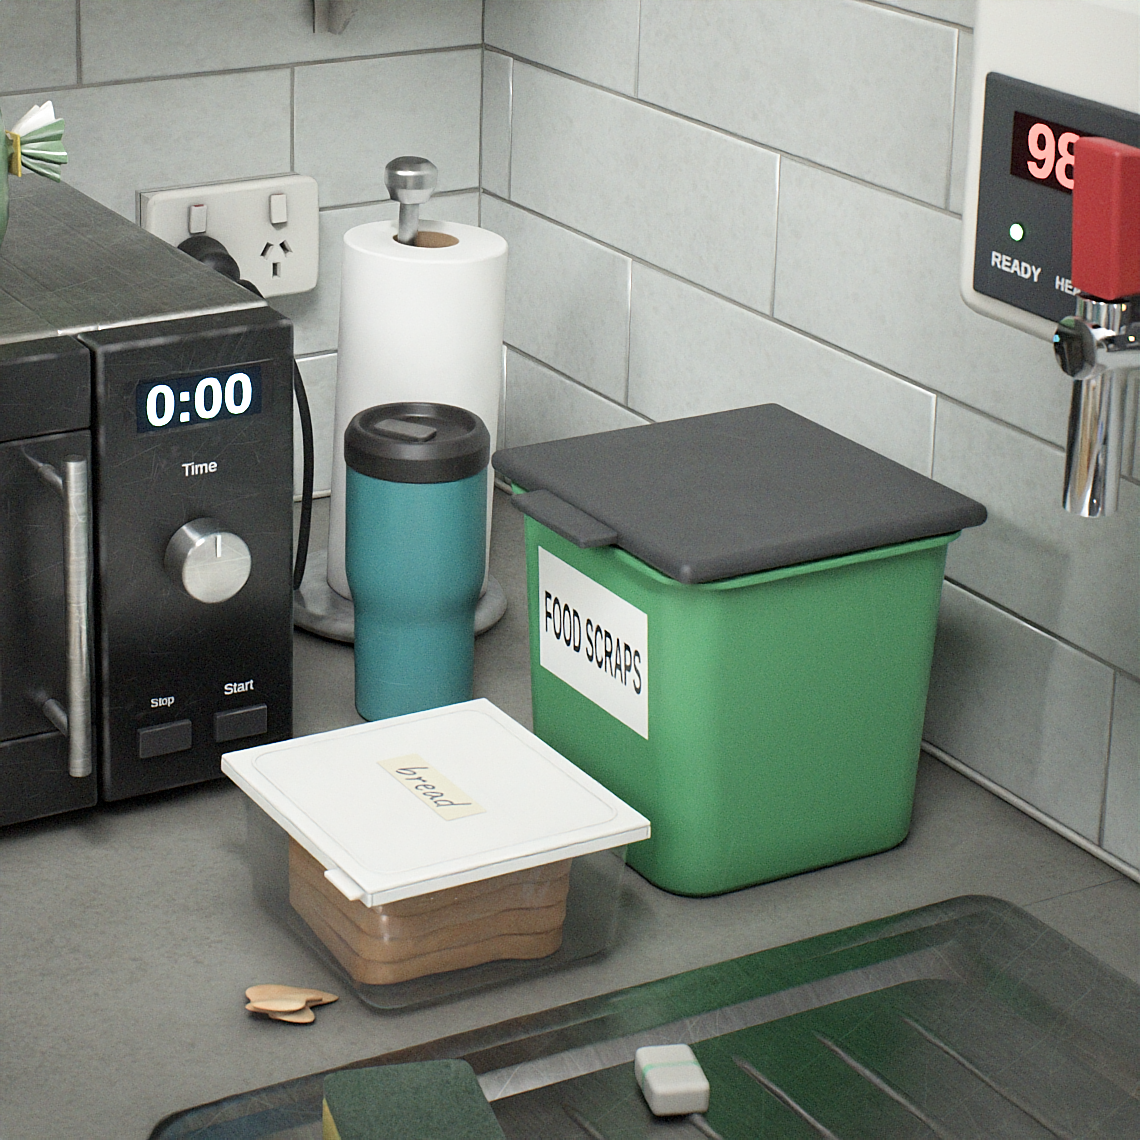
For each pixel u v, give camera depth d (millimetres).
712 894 1439
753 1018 1334
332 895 1372
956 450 1558
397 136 1956
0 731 1468
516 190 1951
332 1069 1280
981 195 1245
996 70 1231
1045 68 1203
